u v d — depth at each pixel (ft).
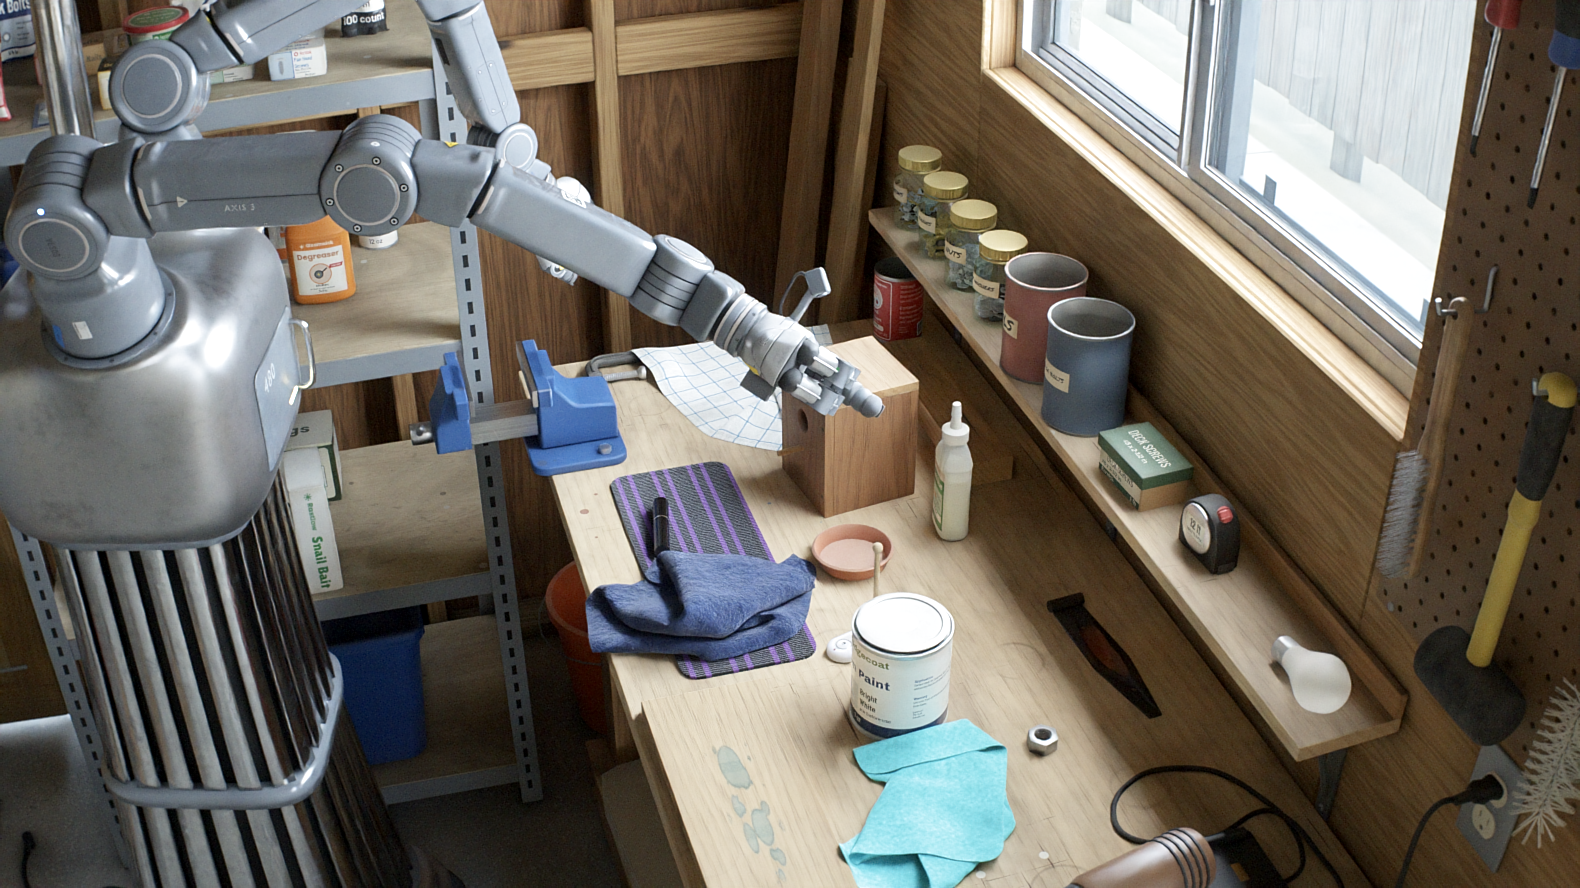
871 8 8.126
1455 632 4.242
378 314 8.272
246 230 6.274
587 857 9.280
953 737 5.760
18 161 6.913
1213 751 5.724
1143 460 5.864
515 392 10.358
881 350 7.074
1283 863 5.239
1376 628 4.977
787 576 6.478
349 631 8.966
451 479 9.507
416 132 5.251
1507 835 4.354
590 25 9.056
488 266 9.876
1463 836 4.603
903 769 5.657
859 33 8.313
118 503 5.801
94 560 6.106
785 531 6.920
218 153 5.088
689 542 6.837
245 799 6.701
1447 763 4.659
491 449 8.373
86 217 5.031
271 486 6.608
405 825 9.479
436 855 9.275
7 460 5.704
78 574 6.201
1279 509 5.482
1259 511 5.619
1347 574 5.109
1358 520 5.005
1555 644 3.979
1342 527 5.103
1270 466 5.501
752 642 6.225
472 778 9.436
